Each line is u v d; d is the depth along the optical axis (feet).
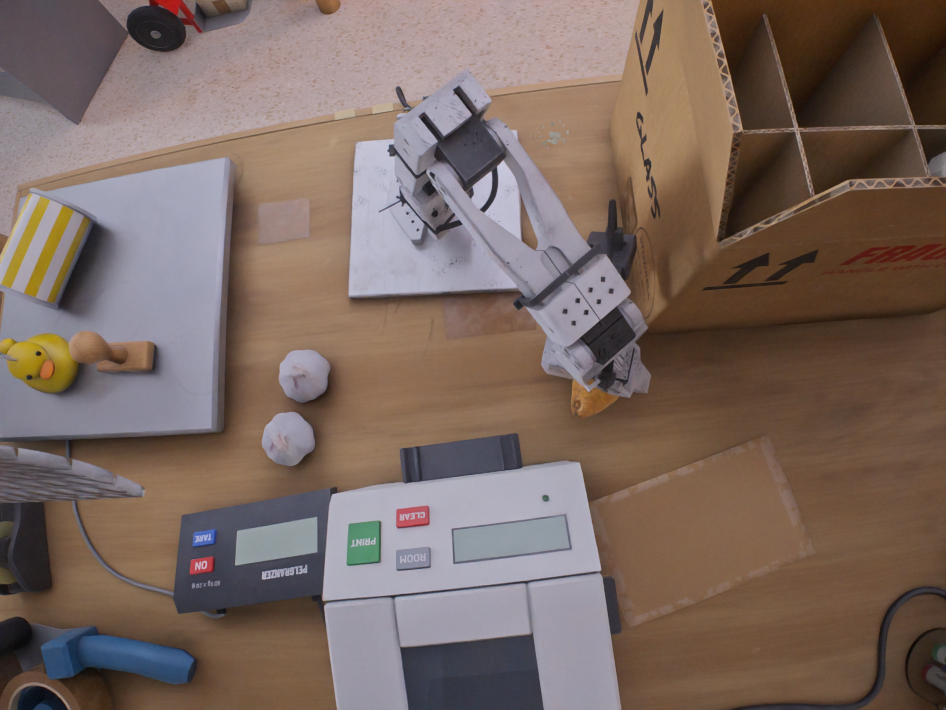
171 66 5.522
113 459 1.716
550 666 1.056
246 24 5.535
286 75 5.343
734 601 1.486
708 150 0.829
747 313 1.440
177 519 1.660
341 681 1.081
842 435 1.546
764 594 1.482
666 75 1.103
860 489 1.512
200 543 1.524
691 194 1.034
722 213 0.806
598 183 1.757
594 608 1.070
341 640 1.096
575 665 1.053
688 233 1.081
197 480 1.679
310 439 1.593
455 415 1.652
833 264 1.043
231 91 5.369
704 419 1.590
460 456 1.451
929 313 1.576
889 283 1.215
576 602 1.075
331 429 1.675
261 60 5.413
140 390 1.635
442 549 1.159
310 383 1.583
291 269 1.788
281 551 1.487
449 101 0.895
